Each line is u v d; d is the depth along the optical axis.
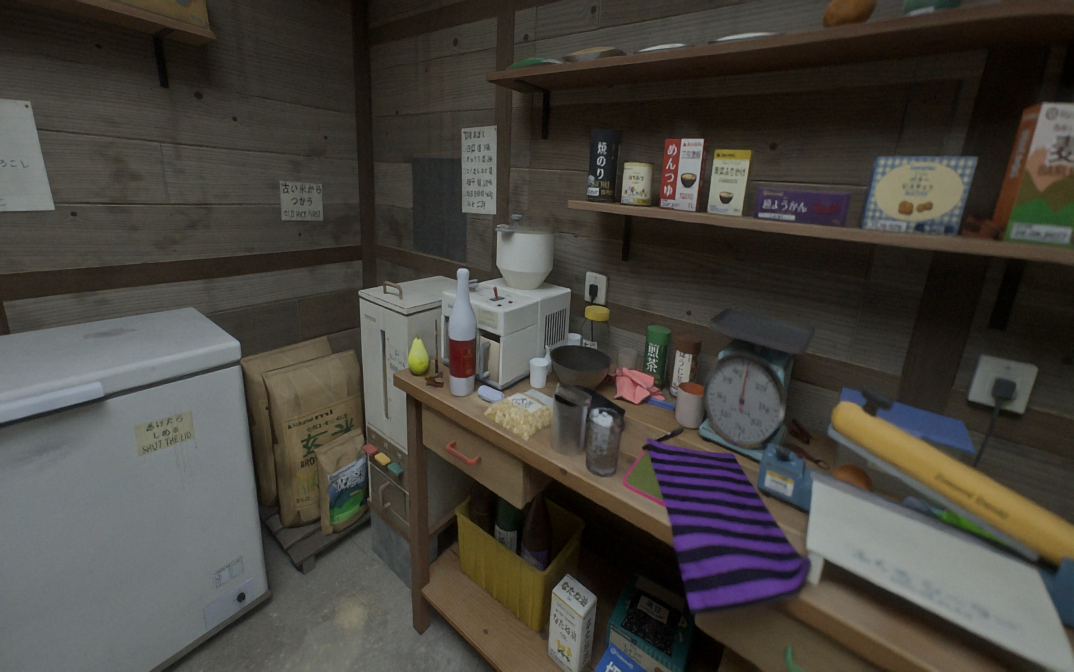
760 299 1.182
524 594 1.352
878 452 0.756
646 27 1.263
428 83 1.888
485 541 1.427
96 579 1.153
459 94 1.781
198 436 1.286
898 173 0.865
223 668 1.372
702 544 0.748
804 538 0.774
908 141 0.948
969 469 0.701
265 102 1.791
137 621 1.244
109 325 1.380
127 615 1.222
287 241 1.958
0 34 1.223
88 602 1.148
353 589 1.657
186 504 1.291
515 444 1.010
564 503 1.760
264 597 1.541
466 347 1.157
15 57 1.256
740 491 0.883
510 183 1.682
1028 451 0.908
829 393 1.113
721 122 1.175
